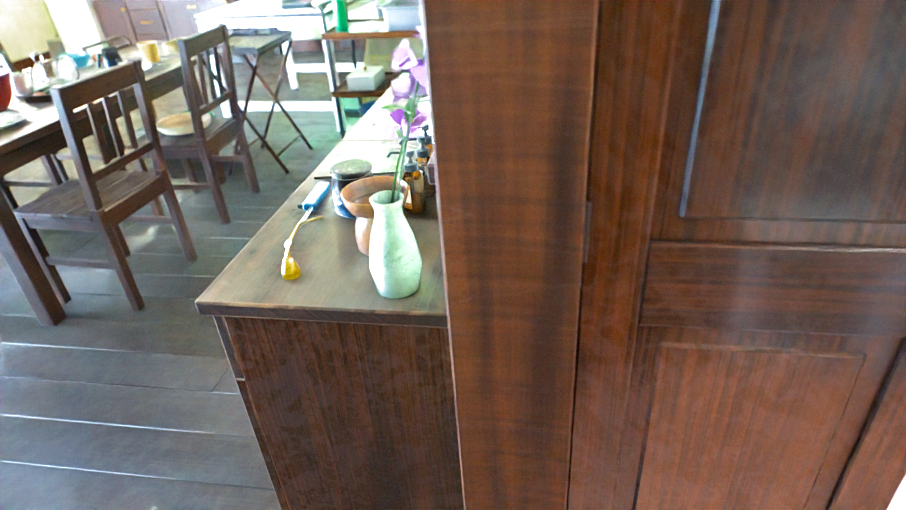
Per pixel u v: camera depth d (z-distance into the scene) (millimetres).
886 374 728
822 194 615
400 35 3109
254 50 3180
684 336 745
